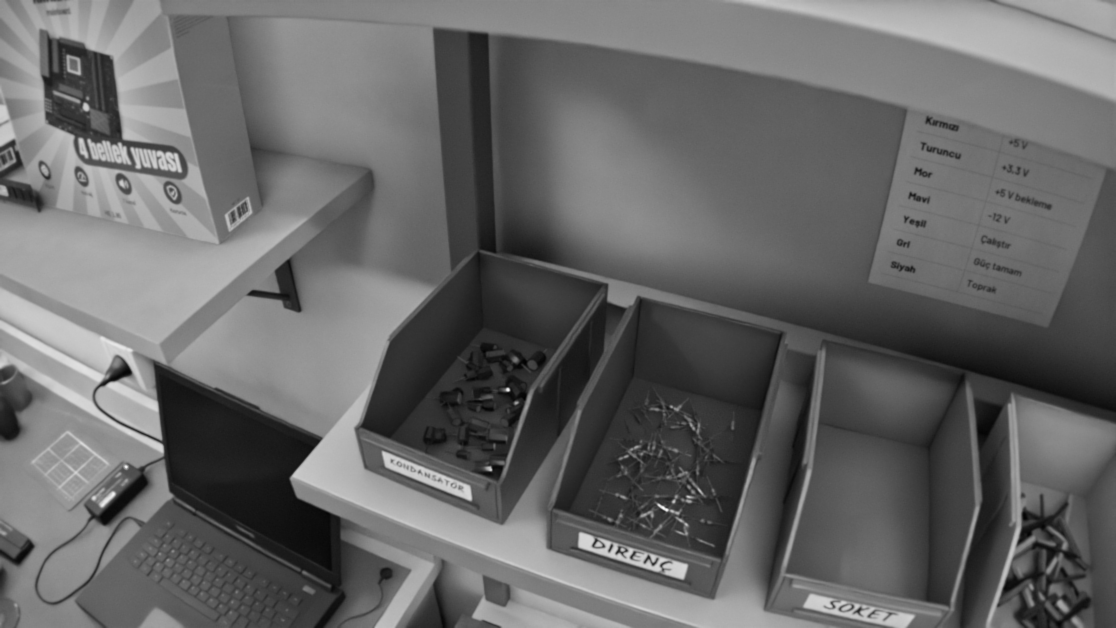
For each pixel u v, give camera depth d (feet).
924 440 1.559
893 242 1.629
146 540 3.160
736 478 1.519
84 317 1.614
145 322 1.566
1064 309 1.518
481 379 1.755
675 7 0.662
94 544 3.195
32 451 3.640
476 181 1.806
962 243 1.552
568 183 1.905
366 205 2.230
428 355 1.670
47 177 1.942
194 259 1.767
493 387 1.734
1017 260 1.510
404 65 1.881
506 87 1.807
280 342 2.847
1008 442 1.281
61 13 1.529
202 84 1.610
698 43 0.674
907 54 0.596
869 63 0.617
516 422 1.614
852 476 1.514
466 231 1.907
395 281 2.375
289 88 2.076
